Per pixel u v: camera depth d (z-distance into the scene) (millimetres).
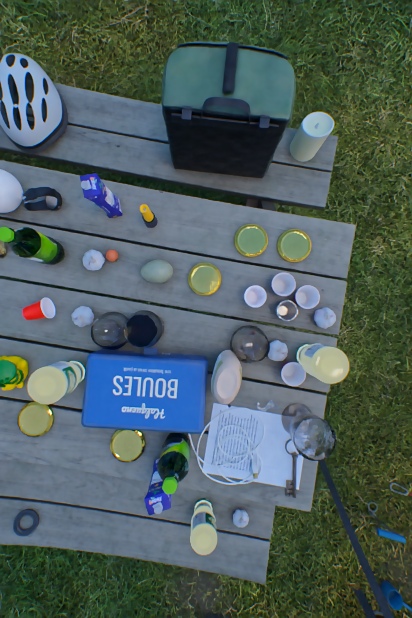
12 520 1161
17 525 1153
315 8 1679
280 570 1591
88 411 787
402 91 1671
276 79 846
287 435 881
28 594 1549
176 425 788
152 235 895
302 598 1592
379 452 1609
